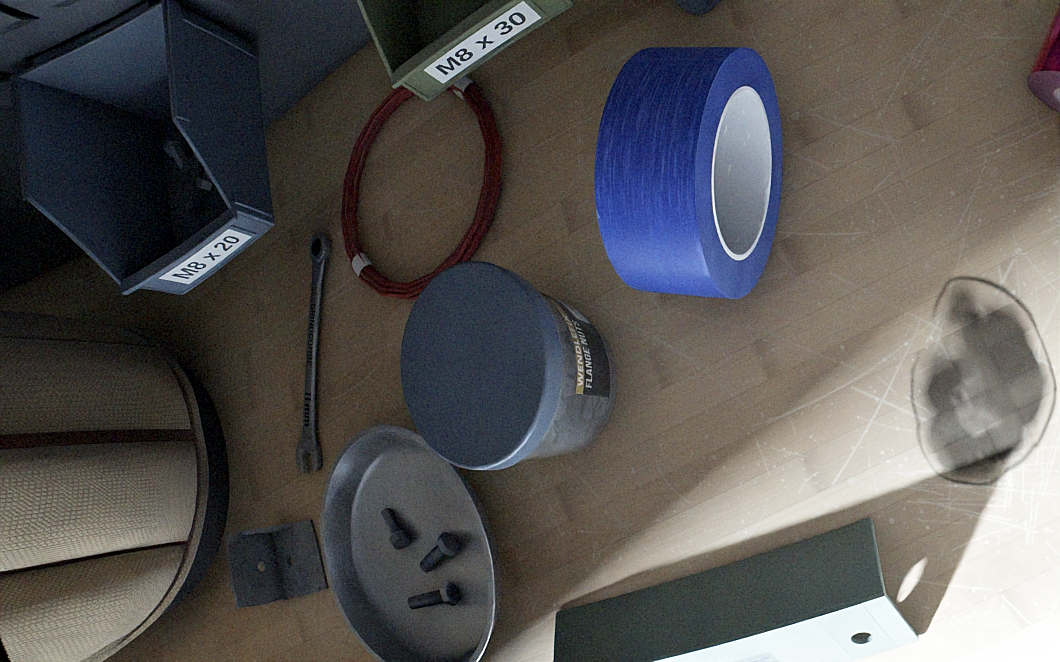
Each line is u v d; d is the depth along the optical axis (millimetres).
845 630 407
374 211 482
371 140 488
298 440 447
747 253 432
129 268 360
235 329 464
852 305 466
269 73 458
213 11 387
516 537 437
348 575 400
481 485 444
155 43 370
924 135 486
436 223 480
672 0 508
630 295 468
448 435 362
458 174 486
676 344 462
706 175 375
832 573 416
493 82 500
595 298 468
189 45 362
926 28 500
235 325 465
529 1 397
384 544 421
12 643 304
